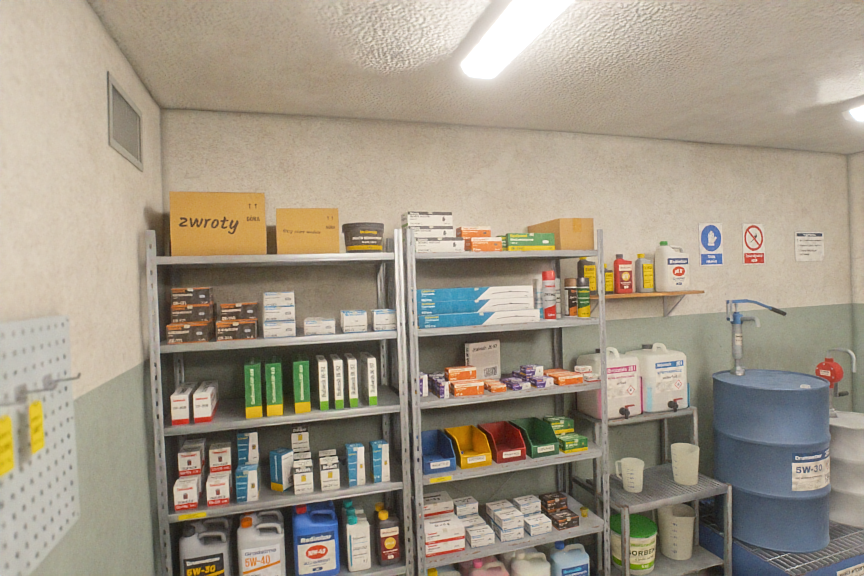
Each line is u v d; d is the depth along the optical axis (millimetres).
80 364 1285
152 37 1616
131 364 1719
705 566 2605
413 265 2149
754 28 1680
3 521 857
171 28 1565
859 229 3547
